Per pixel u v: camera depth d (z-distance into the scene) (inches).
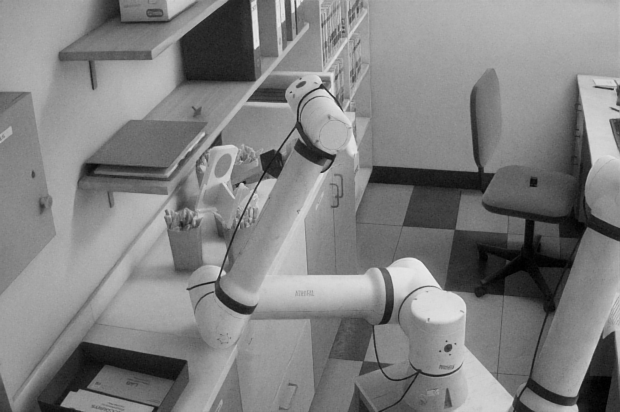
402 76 192.14
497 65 185.48
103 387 82.83
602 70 179.66
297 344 117.78
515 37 181.64
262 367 100.98
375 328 152.45
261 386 100.95
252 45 112.73
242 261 81.07
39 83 80.09
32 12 77.42
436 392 89.53
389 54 190.60
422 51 188.40
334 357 145.46
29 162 72.99
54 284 85.52
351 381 139.38
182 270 102.82
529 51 182.20
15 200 71.02
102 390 82.40
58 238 85.99
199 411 79.74
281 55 126.08
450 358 88.14
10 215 70.32
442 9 183.03
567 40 178.87
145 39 84.38
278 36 123.30
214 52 114.48
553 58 181.47
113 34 87.29
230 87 113.37
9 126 69.25
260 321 99.15
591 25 175.96
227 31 112.68
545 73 183.43
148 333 91.58
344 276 93.22
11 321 77.26
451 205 193.10
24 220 72.71
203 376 84.59
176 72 114.95
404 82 192.65
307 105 79.09
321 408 133.62
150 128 97.37
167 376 84.51
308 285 90.62
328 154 76.95
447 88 190.76
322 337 133.92
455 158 197.69
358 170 189.99
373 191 201.30
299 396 120.72
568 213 146.99
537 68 183.41
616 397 94.34
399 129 197.97
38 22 78.74
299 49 145.05
